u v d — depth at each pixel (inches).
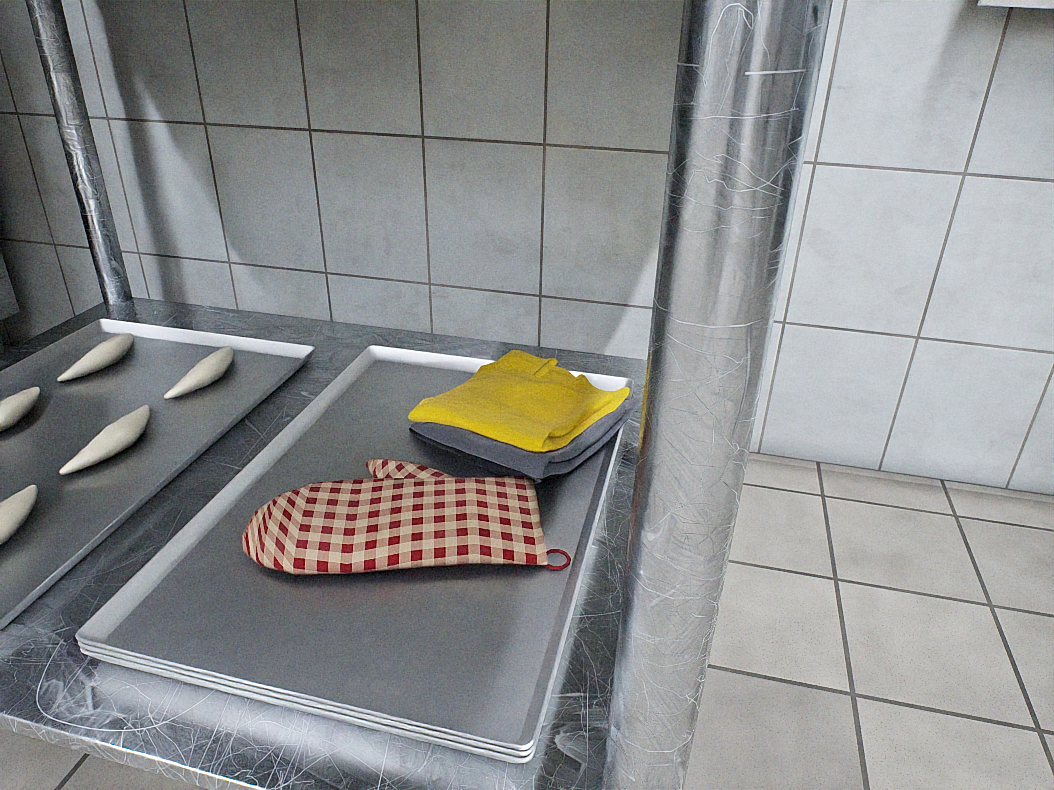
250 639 25.60
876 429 48.91
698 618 14.49
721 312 11.36
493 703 23.51
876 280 44.55
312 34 46.04
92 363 43.05
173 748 22.67
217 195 52.98
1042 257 41.70
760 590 40.18
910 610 39.00
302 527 29.11
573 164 45.82
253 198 52.38
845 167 42.11
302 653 25.12
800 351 47.75
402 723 22.38
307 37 46.20
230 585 27.86
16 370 43.10
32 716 23.52
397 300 53.33
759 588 40.31
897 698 34.13
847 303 45.61
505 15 42.83
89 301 60.49
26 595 27.98
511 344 48.31
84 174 48.87
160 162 52.88
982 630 37.82
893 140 40.87
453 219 49.43
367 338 48.77
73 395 41.38
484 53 44.08
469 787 21.77
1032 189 40.27
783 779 30.56
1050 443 46.46
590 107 44.03
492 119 45.76
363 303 54.15
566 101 44.21
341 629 26.08
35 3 43.95
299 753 22.63
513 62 43.92
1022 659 36.18
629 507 33.56
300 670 24.50
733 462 12.86
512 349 47.66
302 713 23.87
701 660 15.27
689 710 15.95
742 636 37.32
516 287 50.58
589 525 30.79
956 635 37.51
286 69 47.48
